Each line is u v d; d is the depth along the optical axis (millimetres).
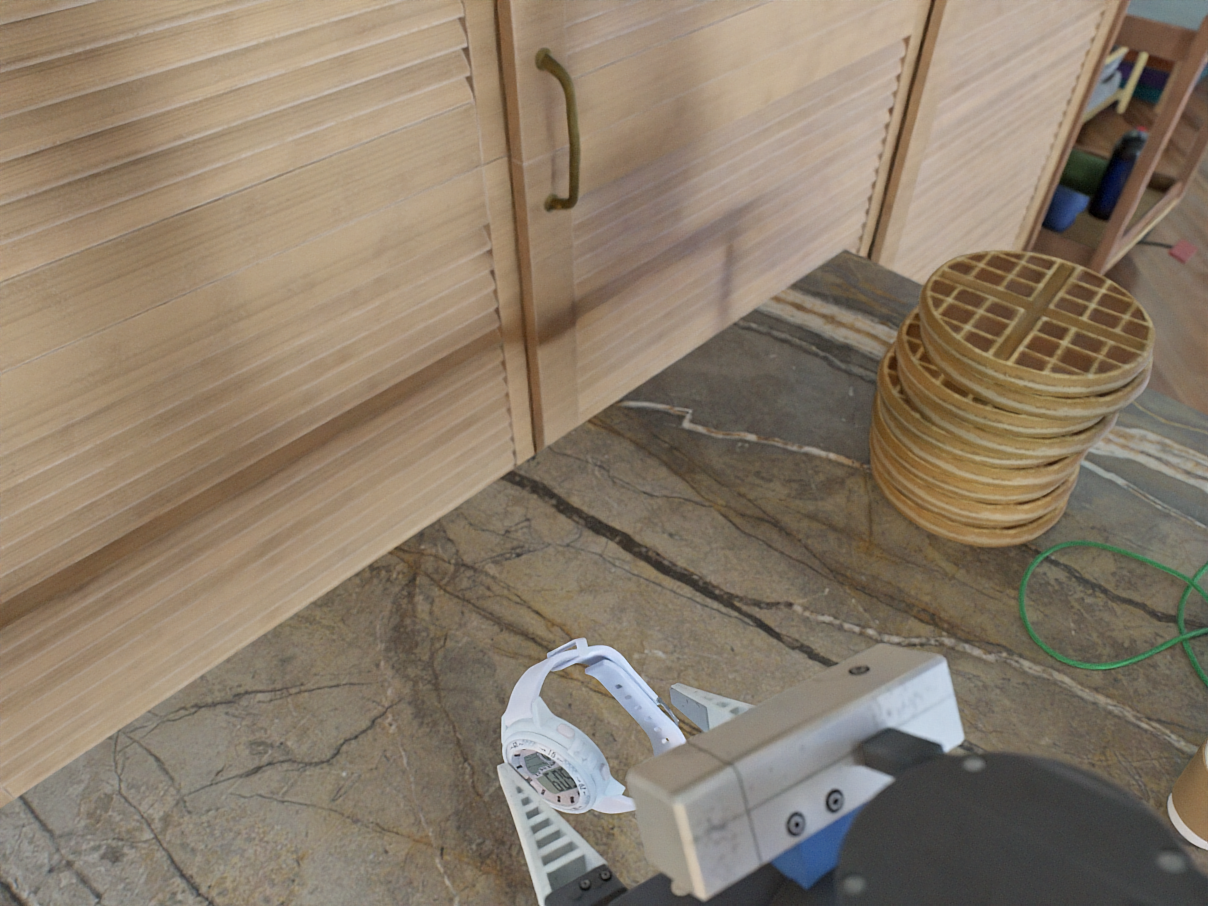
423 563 736
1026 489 696
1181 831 570
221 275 720
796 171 1257
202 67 636
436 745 620
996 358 637
